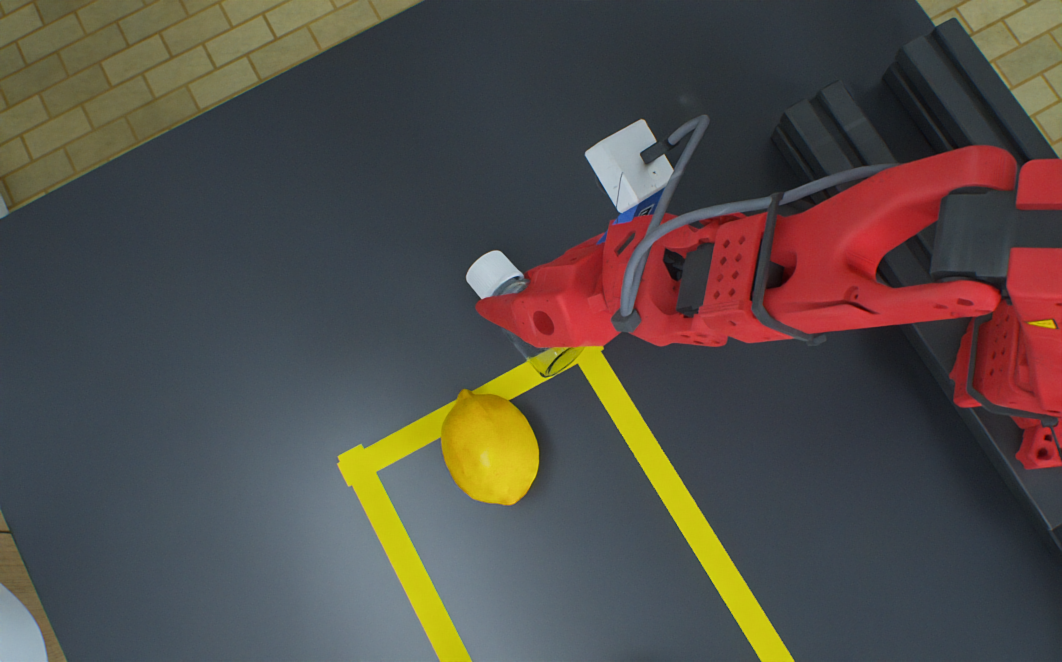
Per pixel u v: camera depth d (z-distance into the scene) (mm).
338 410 597
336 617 570
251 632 570
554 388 596
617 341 601
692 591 568
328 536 580
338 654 566
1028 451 521
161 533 583
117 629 572
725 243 441
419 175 629
